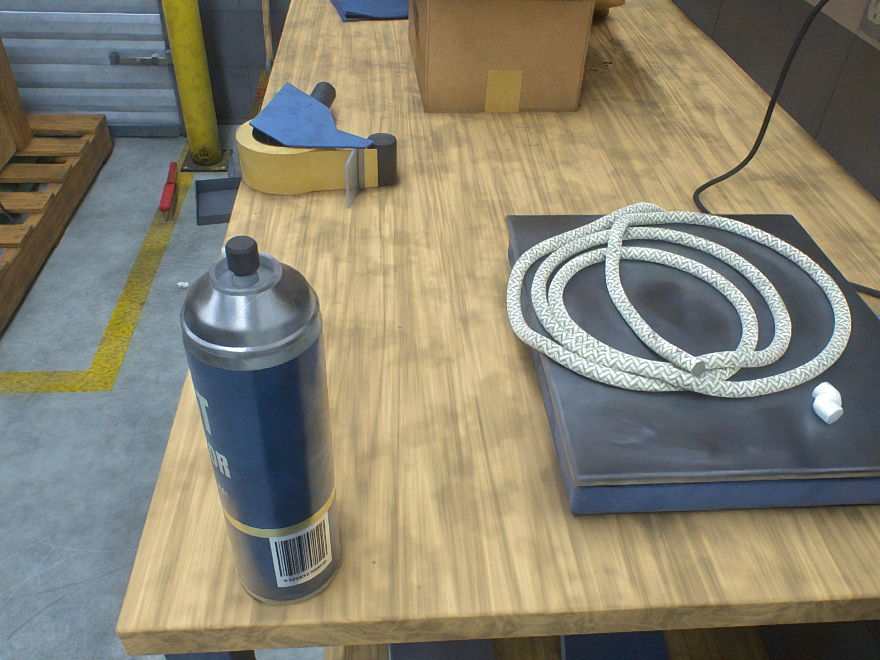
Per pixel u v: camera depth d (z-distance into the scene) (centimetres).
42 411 173.8
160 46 265.1
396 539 50.3
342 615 46.0
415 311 69.6
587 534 51.3
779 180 92.8
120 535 148.9
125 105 277.5
